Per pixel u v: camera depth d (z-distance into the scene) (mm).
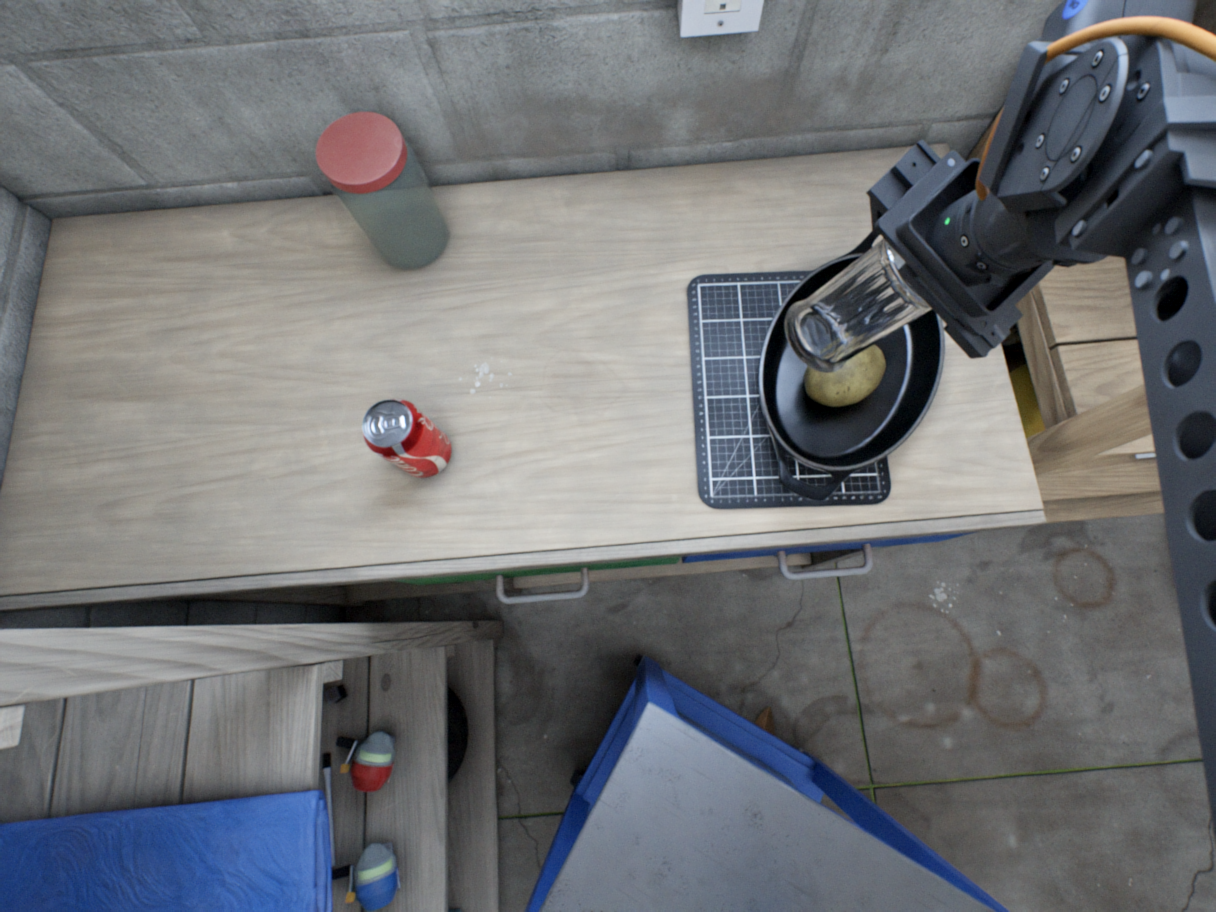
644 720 634
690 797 615
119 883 588
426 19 612
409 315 780
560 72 680
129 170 765
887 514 700
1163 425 211
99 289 800
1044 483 1087
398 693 1058
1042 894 1370
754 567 1468
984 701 1477
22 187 777
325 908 586
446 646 1088
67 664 369
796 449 709
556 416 740
